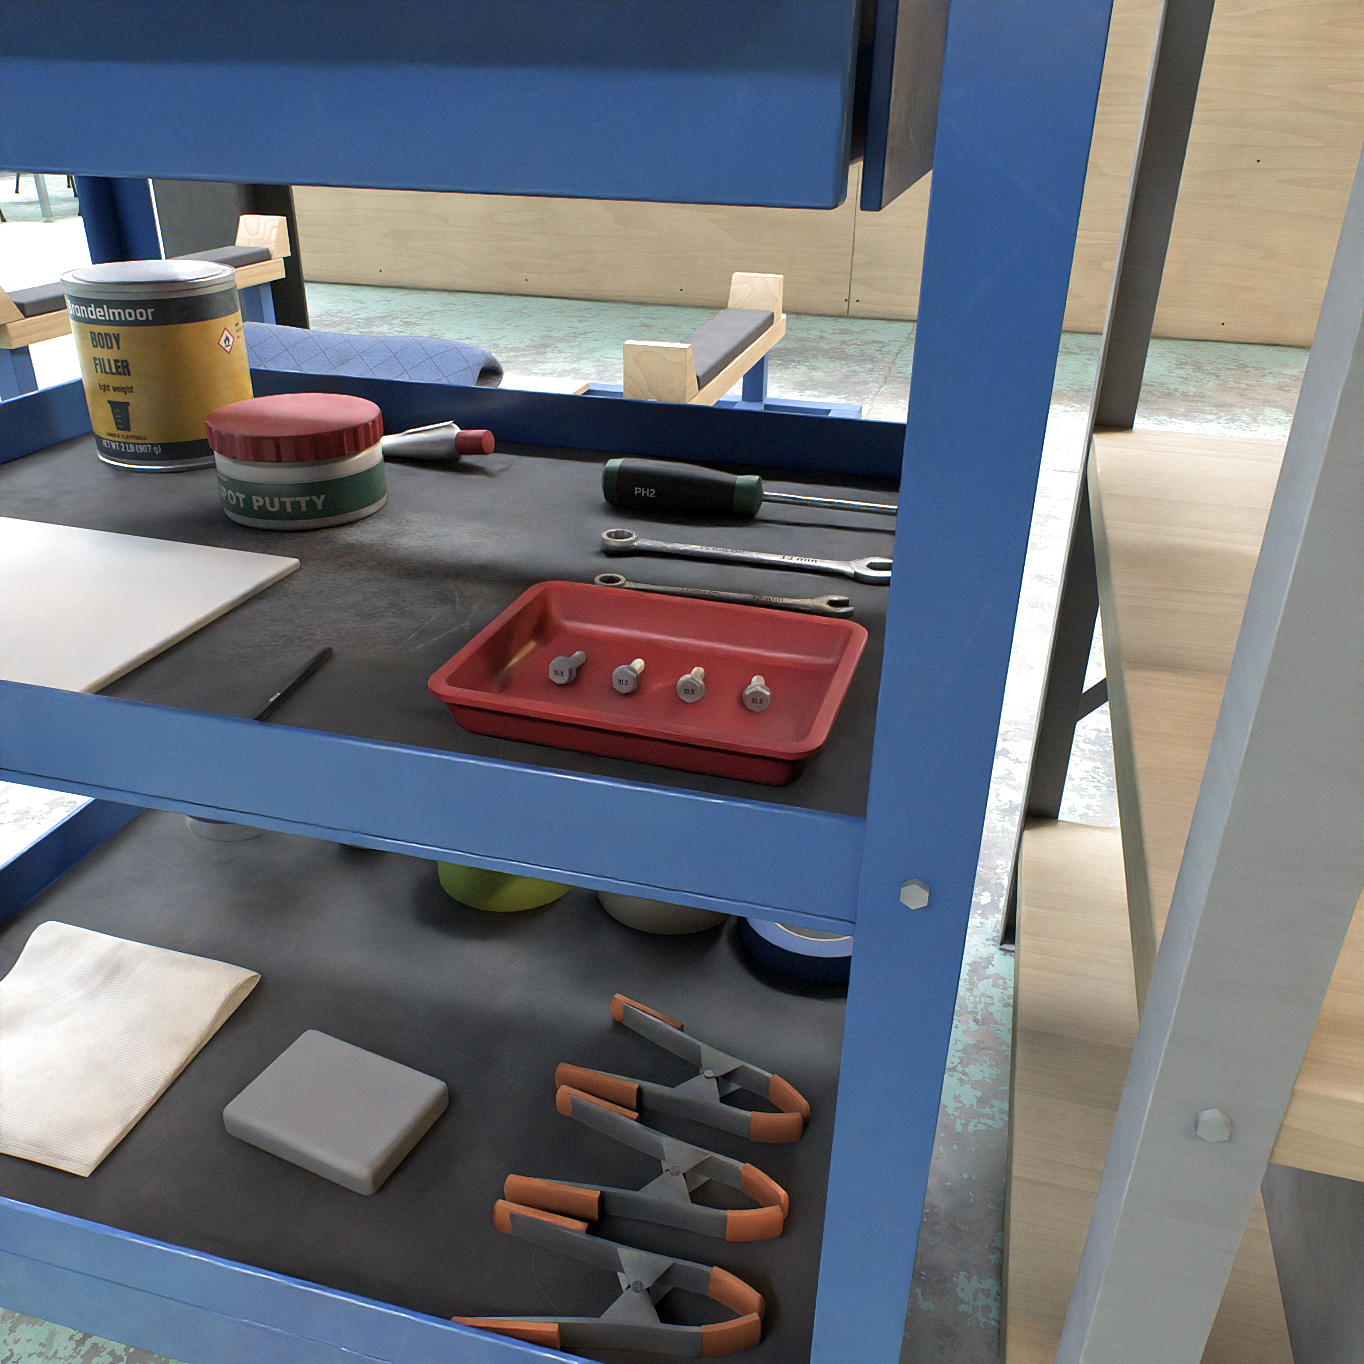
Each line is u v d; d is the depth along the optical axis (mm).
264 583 638
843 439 830
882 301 4147
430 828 429
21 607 600
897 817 372
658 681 544
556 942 875
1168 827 453
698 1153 683
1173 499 805
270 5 312
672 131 300
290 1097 712
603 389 2276
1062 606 1050
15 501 758
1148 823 455
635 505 766
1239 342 3916
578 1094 720
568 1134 718
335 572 662
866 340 3859
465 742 499
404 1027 795
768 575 670
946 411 313
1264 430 2955
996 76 277
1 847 1307
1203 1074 340
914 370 311
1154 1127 353
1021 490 317
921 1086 418
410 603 626
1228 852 307
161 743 445
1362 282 248
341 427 708
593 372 3387
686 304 4330
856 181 4000
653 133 301
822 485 817
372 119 318
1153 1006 362
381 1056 746
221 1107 732
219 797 450
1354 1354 561
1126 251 914
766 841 393
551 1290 626
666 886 412
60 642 565
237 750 437
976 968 1158
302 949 863
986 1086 1024
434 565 674
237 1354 637
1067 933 989
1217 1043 334
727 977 845
